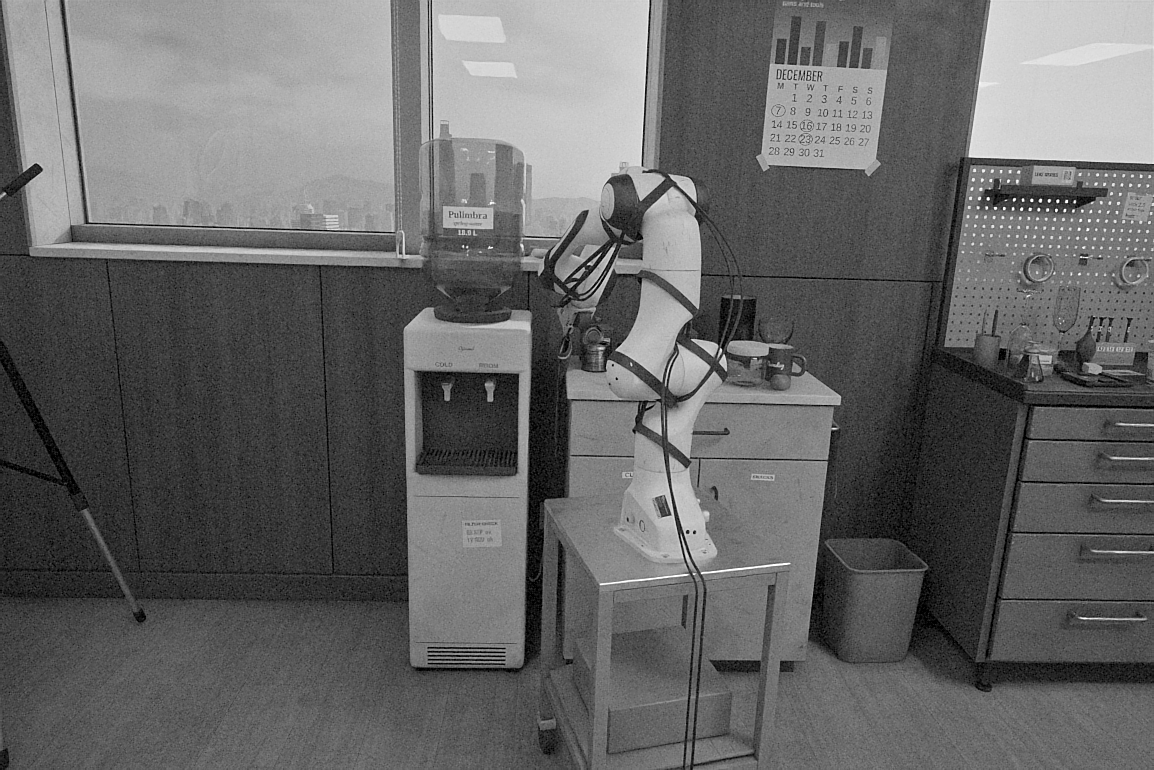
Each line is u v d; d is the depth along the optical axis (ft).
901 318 7.874
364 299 7.646
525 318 6.956
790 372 6.894
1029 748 6.448
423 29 7.546
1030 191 7.181
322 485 8.074
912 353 7.963
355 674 7.119
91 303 7.564
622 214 4.906
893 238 7.684
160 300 7.579
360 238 8.130
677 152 7.423
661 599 6.928
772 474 6.688
